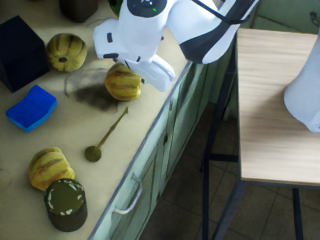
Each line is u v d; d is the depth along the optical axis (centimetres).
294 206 194.9
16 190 108.7
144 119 120.2
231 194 129.7
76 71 126.3
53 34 132.0
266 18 169.0
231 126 227.1
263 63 136.6
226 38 93.3
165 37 134.0
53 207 97.3
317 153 123.0
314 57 114.2
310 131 126.2
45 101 117.8
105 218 116.0
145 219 182.2
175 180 211.3
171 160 183.7
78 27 133.8
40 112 116.1
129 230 156.8
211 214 204.4
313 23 157.3
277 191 211.7
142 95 123.8
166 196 207.2
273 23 169.0
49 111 117.8
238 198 128.3
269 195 210.5
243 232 201.3
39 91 119.1
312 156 122.5
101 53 101.3
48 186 103.1
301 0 156.9
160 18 90.2
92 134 117.1
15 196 107.9
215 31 91.4
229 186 211.5
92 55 129.2
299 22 164.0
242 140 123.5
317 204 209.8
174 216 202.9
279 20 166.9
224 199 208.2
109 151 115.1
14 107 116.4
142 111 121.3
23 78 120.4
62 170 103.0
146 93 124.2
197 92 177.1
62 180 100.4
